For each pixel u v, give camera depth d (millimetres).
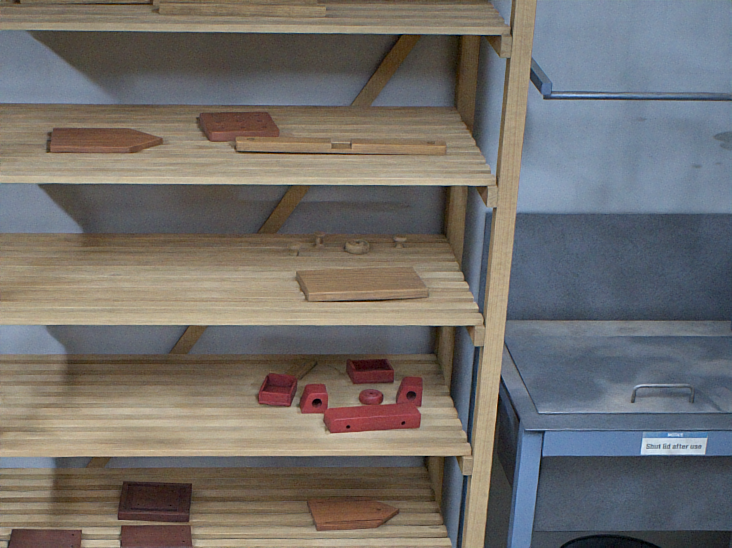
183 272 3874
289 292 3787
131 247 4002
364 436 3860
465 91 3961
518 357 4047
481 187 3612
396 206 4116
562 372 3981
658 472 3888
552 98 3696
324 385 3971
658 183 4122
